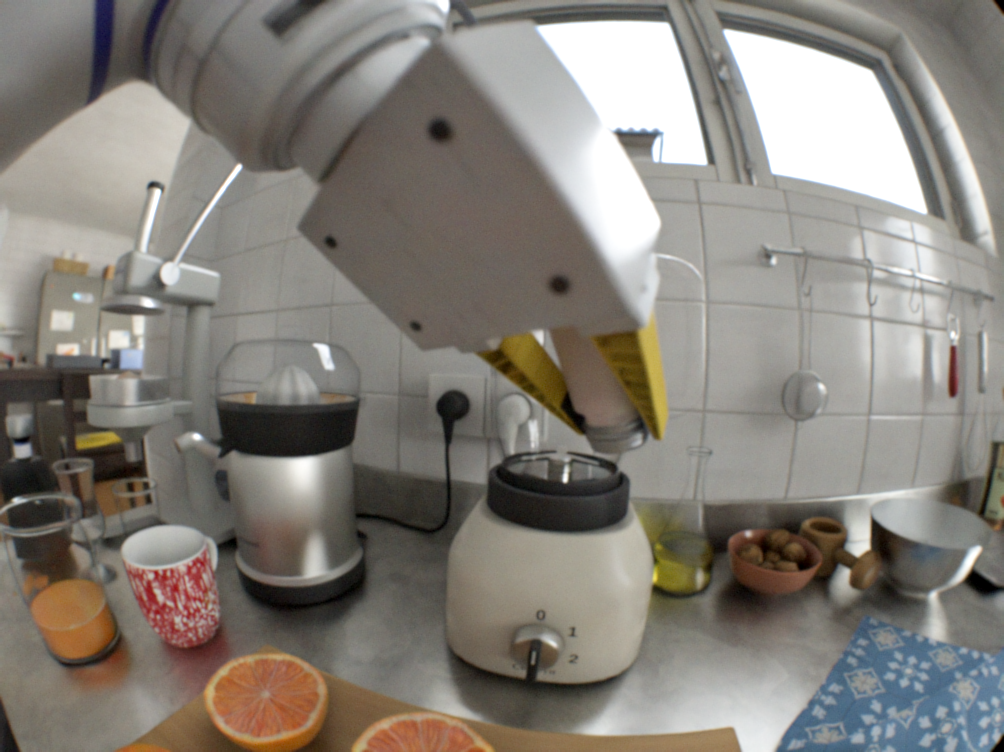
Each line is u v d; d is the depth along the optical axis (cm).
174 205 64.0
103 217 181.1
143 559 19.8
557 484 24.5
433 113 6.9
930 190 33.7
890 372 33.6
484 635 22.2
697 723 14.9
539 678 20.7
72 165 99.6
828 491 37.0
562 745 14.0
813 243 37.5
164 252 64.2
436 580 37.1
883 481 33.6
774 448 40.1
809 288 34.5
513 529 24.0
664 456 44.6
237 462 27.8
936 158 29.7
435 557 42.5
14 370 51.6
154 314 32.8
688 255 43.4
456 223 9.8
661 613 29.6
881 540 22.9
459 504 50.9
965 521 14.9
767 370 40.4
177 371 64.4
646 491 45.2
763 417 40.6
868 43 31.8
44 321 132.3
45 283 128.5
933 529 17.4
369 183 9.7
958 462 26.8
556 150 7.5
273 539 27.9
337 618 27.8
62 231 159.4
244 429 26.9
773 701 14.3
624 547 22.5
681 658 22.4
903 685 7.8
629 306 9.5
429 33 8.1
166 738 7.5
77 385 79.3
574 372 18.4
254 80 5.7
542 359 19.5
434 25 7.7
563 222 8.2
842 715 9.3
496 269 10.7
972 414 25.8
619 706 18.3
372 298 15.7
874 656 12.9
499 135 6.9
